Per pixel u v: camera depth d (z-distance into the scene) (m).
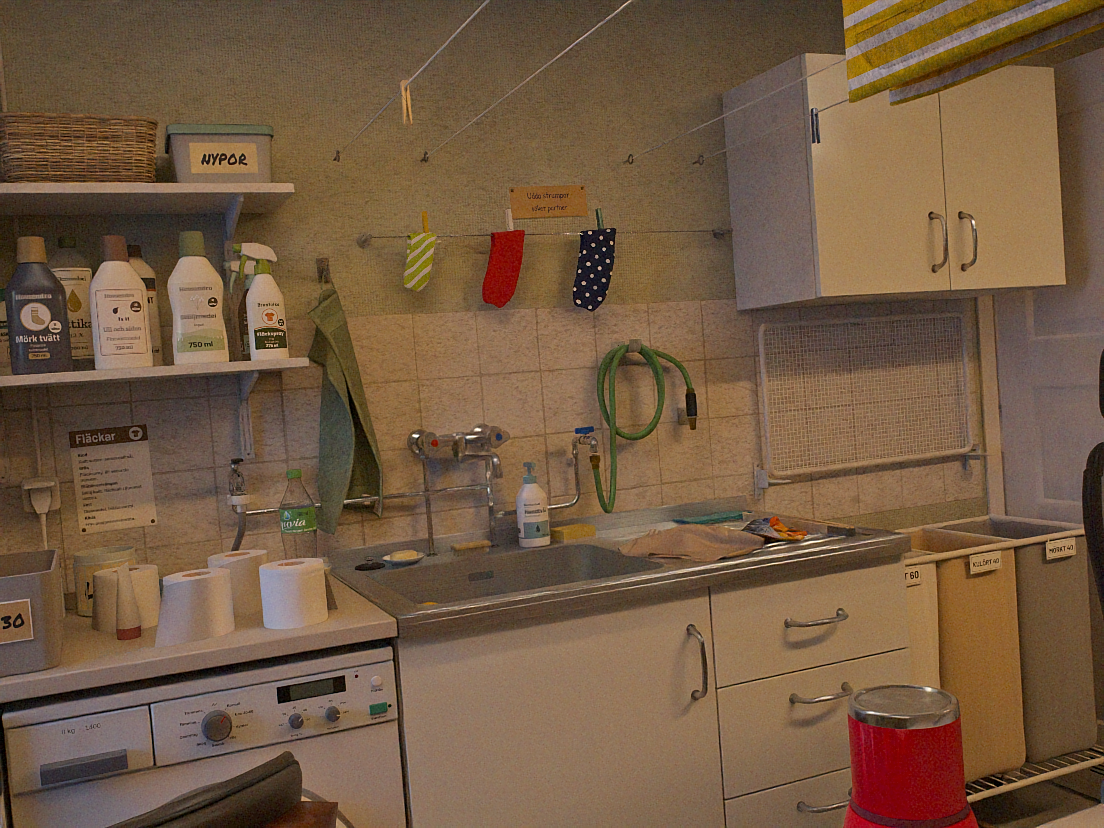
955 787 0.655
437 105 2.466
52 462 2.153
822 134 2.465
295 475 2.043
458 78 2.485
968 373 3.047
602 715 1.977
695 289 2.741
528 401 2.560
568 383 2.601
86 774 1.606
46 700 1.641
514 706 1.908
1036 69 2.726
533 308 2.563
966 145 2.636
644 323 2.682
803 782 2.156
